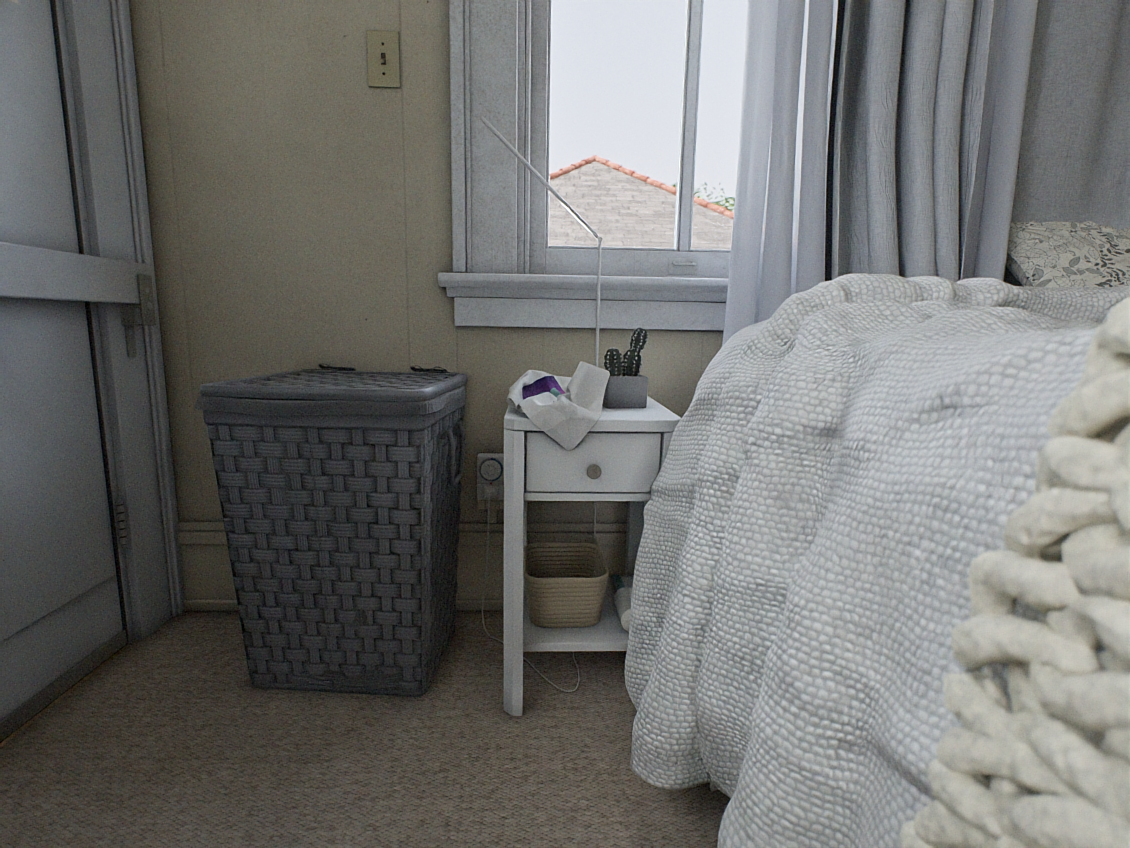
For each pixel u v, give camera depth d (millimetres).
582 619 1196
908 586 474
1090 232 1327
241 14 1297
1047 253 1285
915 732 436
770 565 669
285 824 876
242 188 1357
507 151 1349
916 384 528
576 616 1193
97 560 1247
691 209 1431
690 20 1359
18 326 1051
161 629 1416
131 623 1356
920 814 370
